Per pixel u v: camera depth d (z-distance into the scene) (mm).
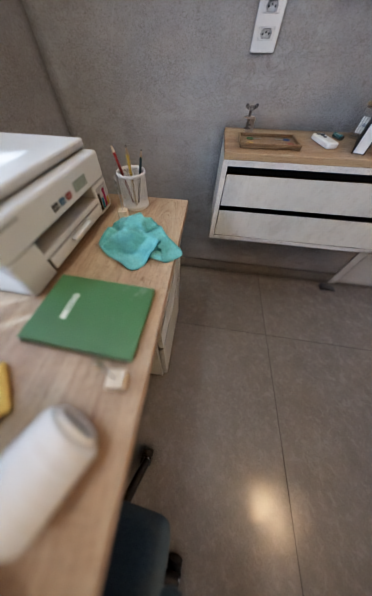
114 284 374
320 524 676
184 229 1208
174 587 265
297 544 648
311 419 866
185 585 599
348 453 793
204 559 629
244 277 1398
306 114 704
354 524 676
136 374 283
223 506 702
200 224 1159
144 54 651
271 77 646
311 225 732
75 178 411
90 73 710
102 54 667
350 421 861
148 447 805
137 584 329
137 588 327
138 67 678
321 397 920
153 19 591
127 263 416
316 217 742
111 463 222
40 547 185
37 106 703
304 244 806
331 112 690
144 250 428
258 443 813
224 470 761
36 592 170
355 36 558
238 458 784
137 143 868
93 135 870
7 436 238
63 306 343
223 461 778
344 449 801
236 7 551
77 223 441
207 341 1094
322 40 572
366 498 714
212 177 932
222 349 1065
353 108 673
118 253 444
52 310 337
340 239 760
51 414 194
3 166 338
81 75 718
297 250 1197
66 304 345
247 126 680
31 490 158
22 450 171
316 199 654
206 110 740
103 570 186
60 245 404
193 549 642
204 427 847
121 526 369
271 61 619
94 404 259
